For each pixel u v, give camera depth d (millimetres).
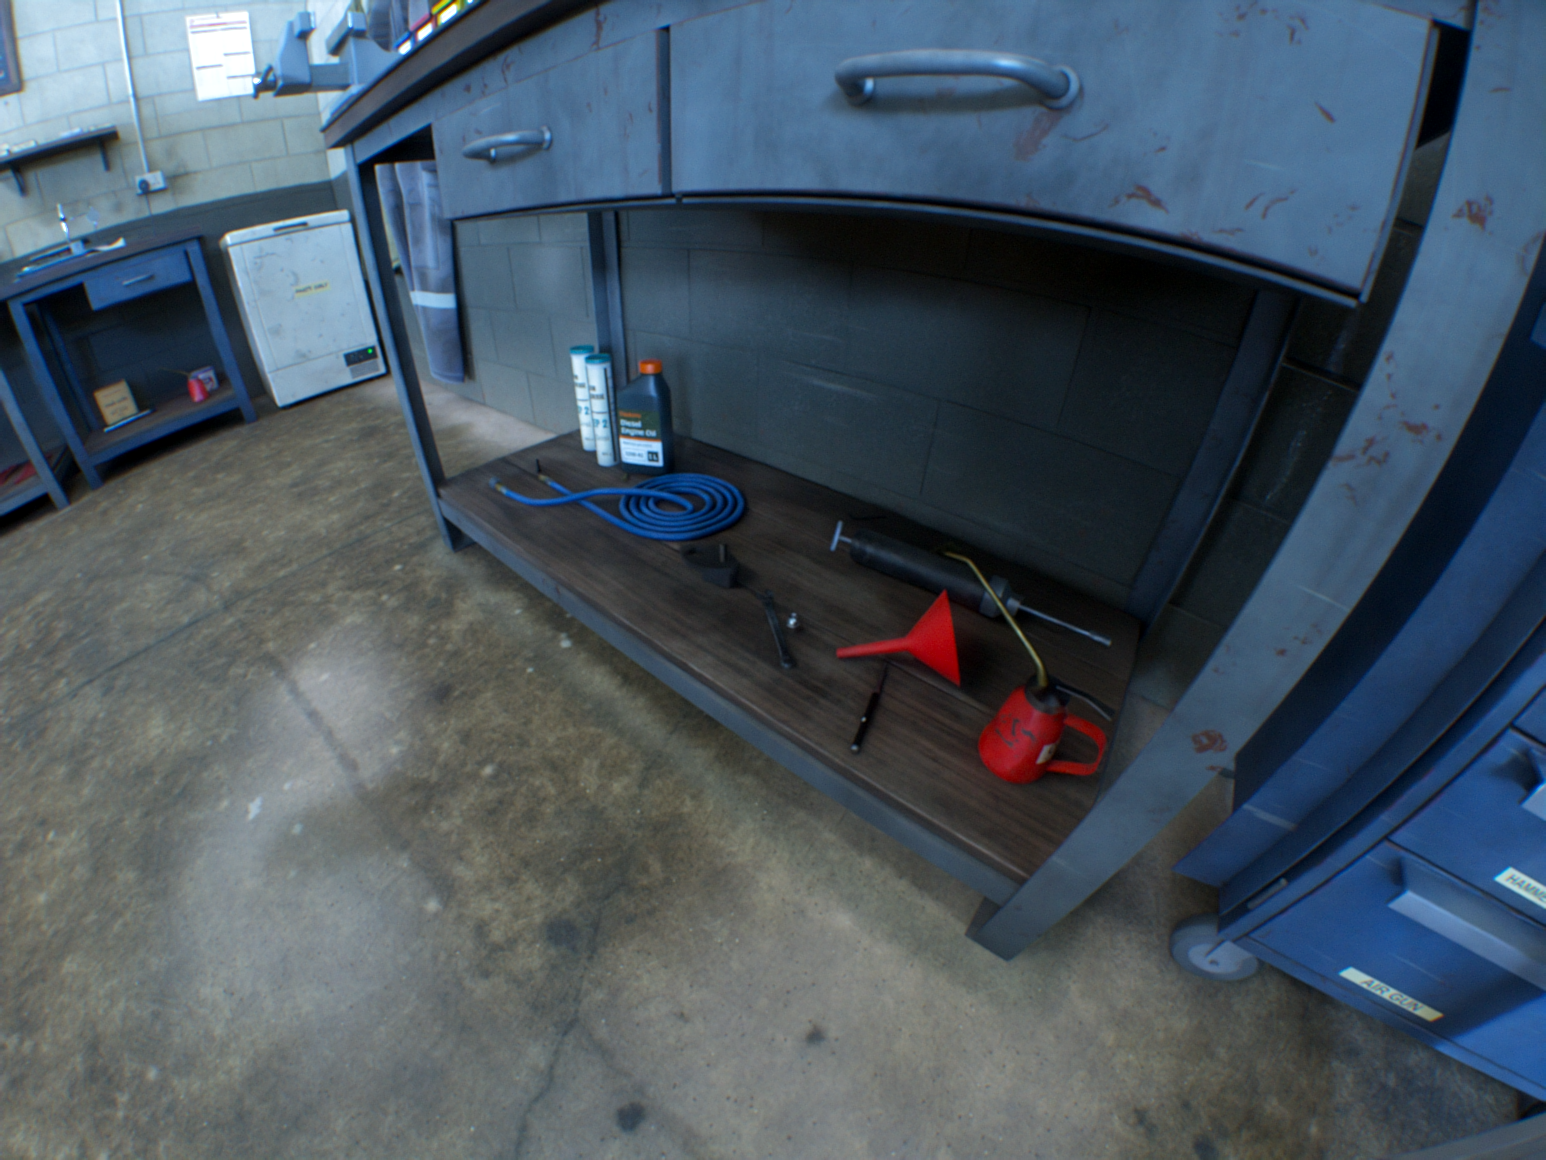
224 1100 338
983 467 875
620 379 1365
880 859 643
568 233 1241
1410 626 239
